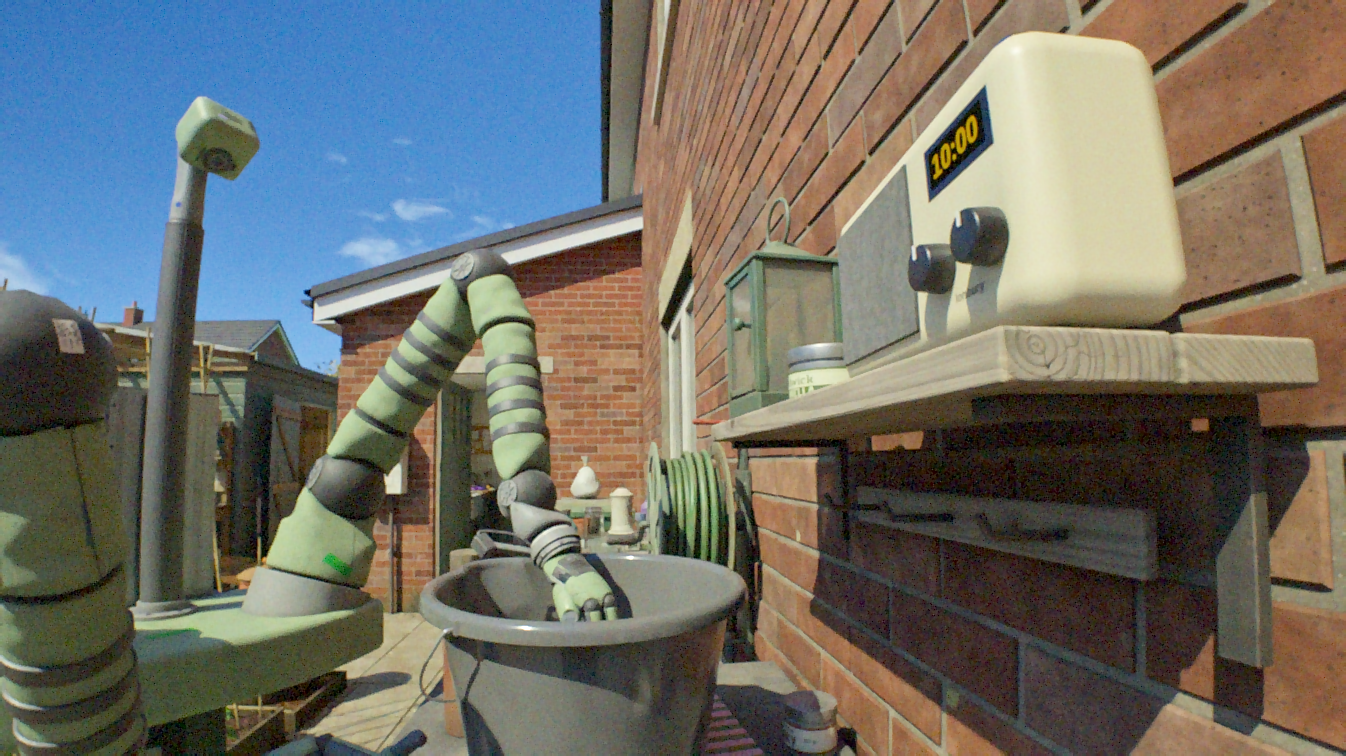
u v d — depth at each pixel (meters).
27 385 0.277
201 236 0.775
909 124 0.597
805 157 0.922
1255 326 0.255
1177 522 0.299
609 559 0.774
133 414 0.770
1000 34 0.440
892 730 0.627
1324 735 0.216
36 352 0.281
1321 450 0.227
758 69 1.202
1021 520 0.388
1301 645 0.230
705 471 1.256
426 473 4.775
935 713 0.540
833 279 0.670
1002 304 0.254
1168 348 0.201
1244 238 0.259
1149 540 0.289
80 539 0.308
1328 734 0.214
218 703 0.601
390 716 2.674
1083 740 0.356
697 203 2.027
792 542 1.015
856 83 0.722
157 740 0.749
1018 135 0.238
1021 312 0.245
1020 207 0.238
